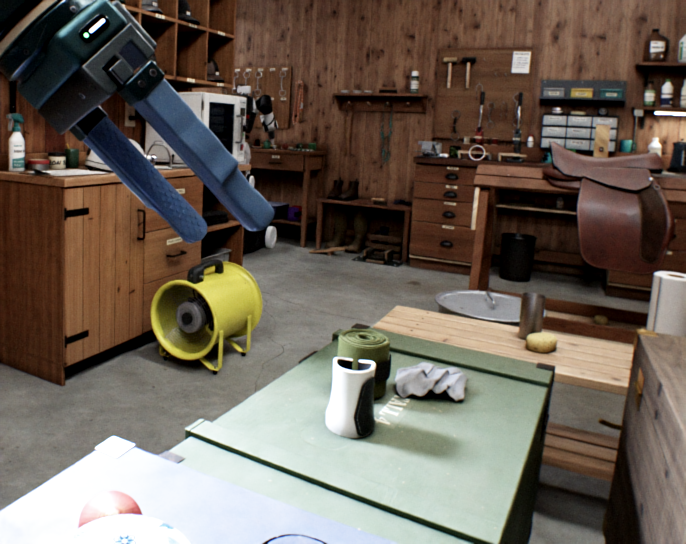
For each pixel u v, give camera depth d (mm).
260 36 5977
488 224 2959
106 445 846
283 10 5818
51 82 314
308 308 3622
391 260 4975
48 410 2216
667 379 1059
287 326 3279
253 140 6124
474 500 898
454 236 4564
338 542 657
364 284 4231
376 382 1232
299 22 5740
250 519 695
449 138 5070
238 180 322
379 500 879
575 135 4425
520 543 1199
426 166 4633
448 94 5046
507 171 2727
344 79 5551
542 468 1902
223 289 2676
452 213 4550
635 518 1086
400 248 5034
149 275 2825
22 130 2679
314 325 3310
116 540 507
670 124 4217
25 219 2452
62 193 2326
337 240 5442
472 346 1777
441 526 823
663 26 4180
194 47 3320
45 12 292
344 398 1091
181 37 3361
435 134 5132
